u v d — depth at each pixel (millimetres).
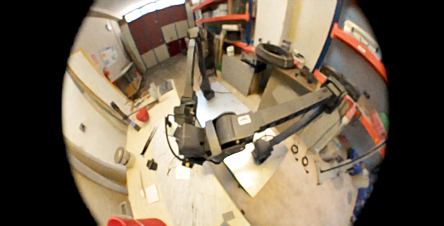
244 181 437
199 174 436
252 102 1713
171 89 921
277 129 1300
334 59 704
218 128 177
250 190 403
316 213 458
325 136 822
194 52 426
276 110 175
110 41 1047
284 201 703
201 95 894
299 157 1007
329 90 162
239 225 268
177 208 310
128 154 395
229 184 917
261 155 365
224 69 2060
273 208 680
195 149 163
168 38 3394
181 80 2358
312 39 880
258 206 726
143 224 140
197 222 275
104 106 575
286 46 1044
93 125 374
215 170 1027
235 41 1788
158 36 3012
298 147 1101
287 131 329
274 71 1044
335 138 876
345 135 812
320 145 889
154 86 892
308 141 1053
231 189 879
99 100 502
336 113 670
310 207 547
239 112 743
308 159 957
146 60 3271
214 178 424
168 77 2577
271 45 1067
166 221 252
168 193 354
